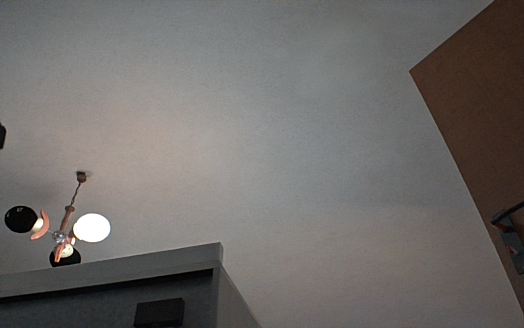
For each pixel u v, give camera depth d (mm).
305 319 4355
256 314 4303
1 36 2740
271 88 2970
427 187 3438
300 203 3517
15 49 2792
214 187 3425
